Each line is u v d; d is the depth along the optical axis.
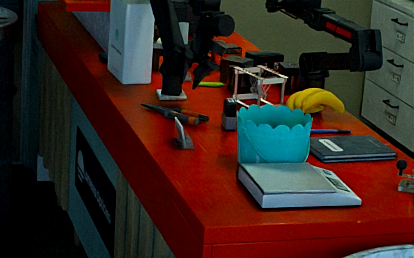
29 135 5.211
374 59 3.166
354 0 5.613
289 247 2.438
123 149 3.125
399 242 2.515
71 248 4.493
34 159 5.058
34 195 5.045
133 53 3.449
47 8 4.580
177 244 2.583
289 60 5.612
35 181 5.188
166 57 3.288
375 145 2.953
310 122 2.744
